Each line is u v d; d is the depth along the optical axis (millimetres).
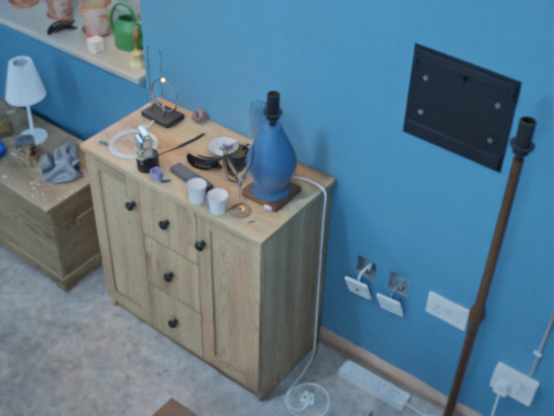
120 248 2880
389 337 2788
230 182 2518
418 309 2622
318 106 2447
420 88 2169
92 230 3203
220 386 2877
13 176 3072
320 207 2564
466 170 2213
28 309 3140
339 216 2637
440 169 2271
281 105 2546
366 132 2378
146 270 2824
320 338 3044
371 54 2218
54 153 3079
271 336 2660
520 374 2465
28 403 2778
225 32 2536
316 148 2545
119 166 2571
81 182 3053
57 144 3250
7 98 3098
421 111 2200
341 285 2809
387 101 2268
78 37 3150
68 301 3184
